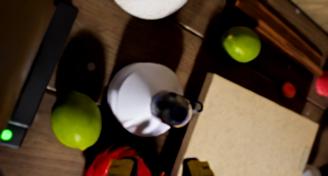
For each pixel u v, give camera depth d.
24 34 0.119
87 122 0.318
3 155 0.337
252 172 0.477
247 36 0.430
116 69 0.393
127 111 0.349
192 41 0.452
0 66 0.113
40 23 0.126
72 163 0.382
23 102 0.294
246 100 0.444
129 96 0.346
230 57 0.452
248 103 0.448
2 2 0.107
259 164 0.484
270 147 0.492
